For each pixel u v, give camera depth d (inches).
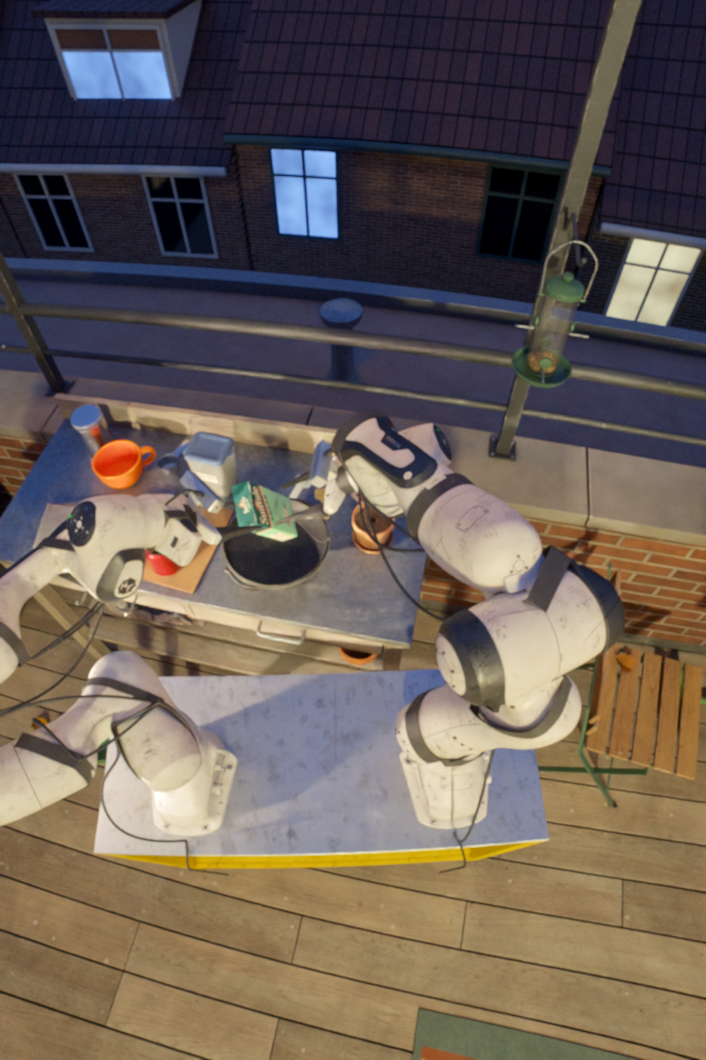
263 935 65.14
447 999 61.01
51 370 72.10
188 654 74.15
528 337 53.83
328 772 46.13
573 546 69.39
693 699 62.88
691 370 122.22
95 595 34.89
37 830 71.75
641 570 70.43
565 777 75.37
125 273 140.12
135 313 61.82
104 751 77.95
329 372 119.98
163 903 67.08
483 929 65.14
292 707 49.29
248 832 43.44
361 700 49.58
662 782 74.31
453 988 61.61
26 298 141.82
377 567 54.93
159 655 86.46
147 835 43.20
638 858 69.00
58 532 36.39
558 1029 59.01
